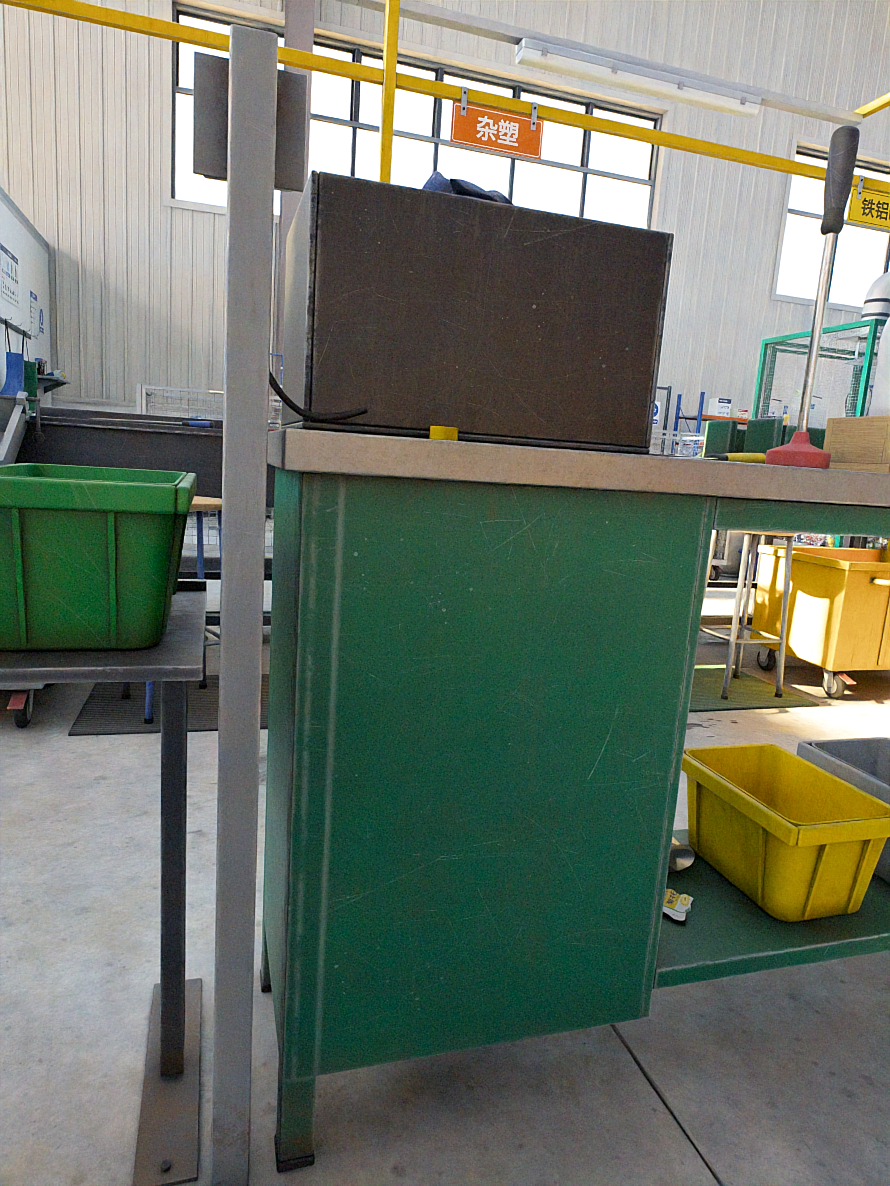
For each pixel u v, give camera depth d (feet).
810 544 20.223
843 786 3.962
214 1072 2.645
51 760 6.326
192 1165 2.853
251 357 2.239
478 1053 3.511
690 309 33.461
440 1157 2.976
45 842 5.059
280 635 3.087
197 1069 3.291
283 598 2.981
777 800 4.380
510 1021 3.054
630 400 3.069
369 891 2.759
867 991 4.128
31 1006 3.612
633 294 2.987
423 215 2.700
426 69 29.012
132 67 25.751
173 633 2.738
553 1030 3.127
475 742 2.770
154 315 27.364
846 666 9.606
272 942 3.263
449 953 2.909
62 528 2.303
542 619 2.755
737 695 9.490
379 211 2.654
